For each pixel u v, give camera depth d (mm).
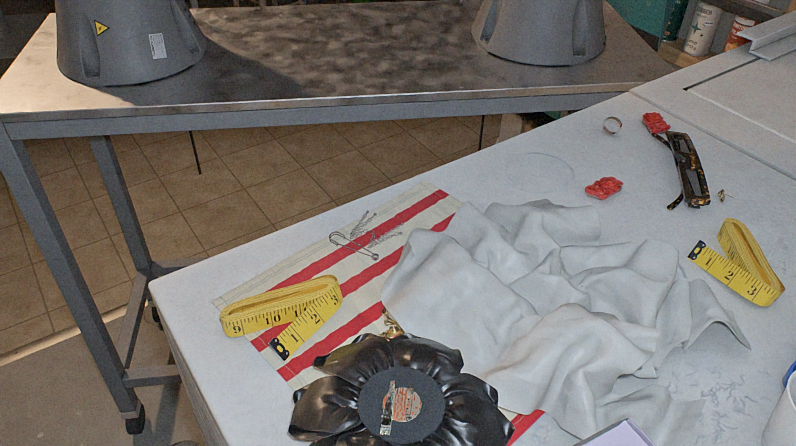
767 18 1319
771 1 1428
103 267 1892
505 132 2268
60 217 2065
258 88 986
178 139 2426
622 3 1604
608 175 732
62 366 1618
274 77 1015
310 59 1065
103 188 2186
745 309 577
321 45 1107
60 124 943
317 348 534
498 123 2550
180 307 568
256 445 466
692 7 1592
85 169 2269
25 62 1041
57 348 1661
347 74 1026
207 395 499
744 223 670
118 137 2430
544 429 480
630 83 1020
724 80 913
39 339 1681
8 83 986
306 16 1202
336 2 3492
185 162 2311
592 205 689
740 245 613
